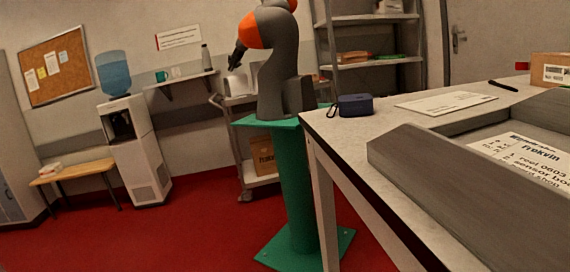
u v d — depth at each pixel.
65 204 1.971
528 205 0.070
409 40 2.077
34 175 1.668
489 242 0.092
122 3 1.609
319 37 2.052
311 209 1.116
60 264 1.132
